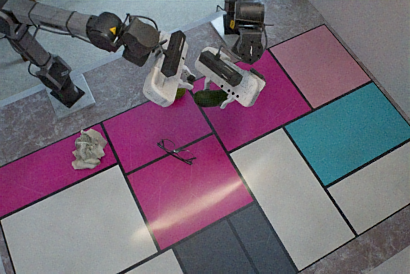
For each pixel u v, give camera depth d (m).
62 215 1.089
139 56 0.842
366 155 1.174
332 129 1.213
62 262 1.032
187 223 1.080
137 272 1.022
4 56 2.200
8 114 1.235
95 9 2.360
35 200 1.108
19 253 1.042
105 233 1.067
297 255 1.042
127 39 0.796
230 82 0.866
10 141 1.192
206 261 1.035
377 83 1.293
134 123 1.220
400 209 1.098
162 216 1.089
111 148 1.182
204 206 1.102
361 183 1.133
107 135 1.201
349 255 1.043
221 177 1.141
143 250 1.047
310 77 1.301
